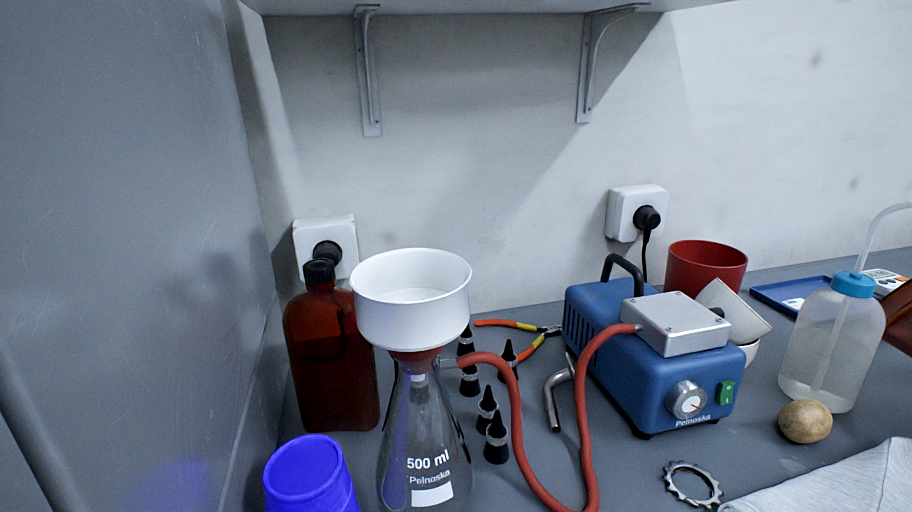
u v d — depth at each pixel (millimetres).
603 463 466
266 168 589
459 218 681
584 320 572
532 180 686
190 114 324
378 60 572
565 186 704
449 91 608
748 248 845
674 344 454
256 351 437
